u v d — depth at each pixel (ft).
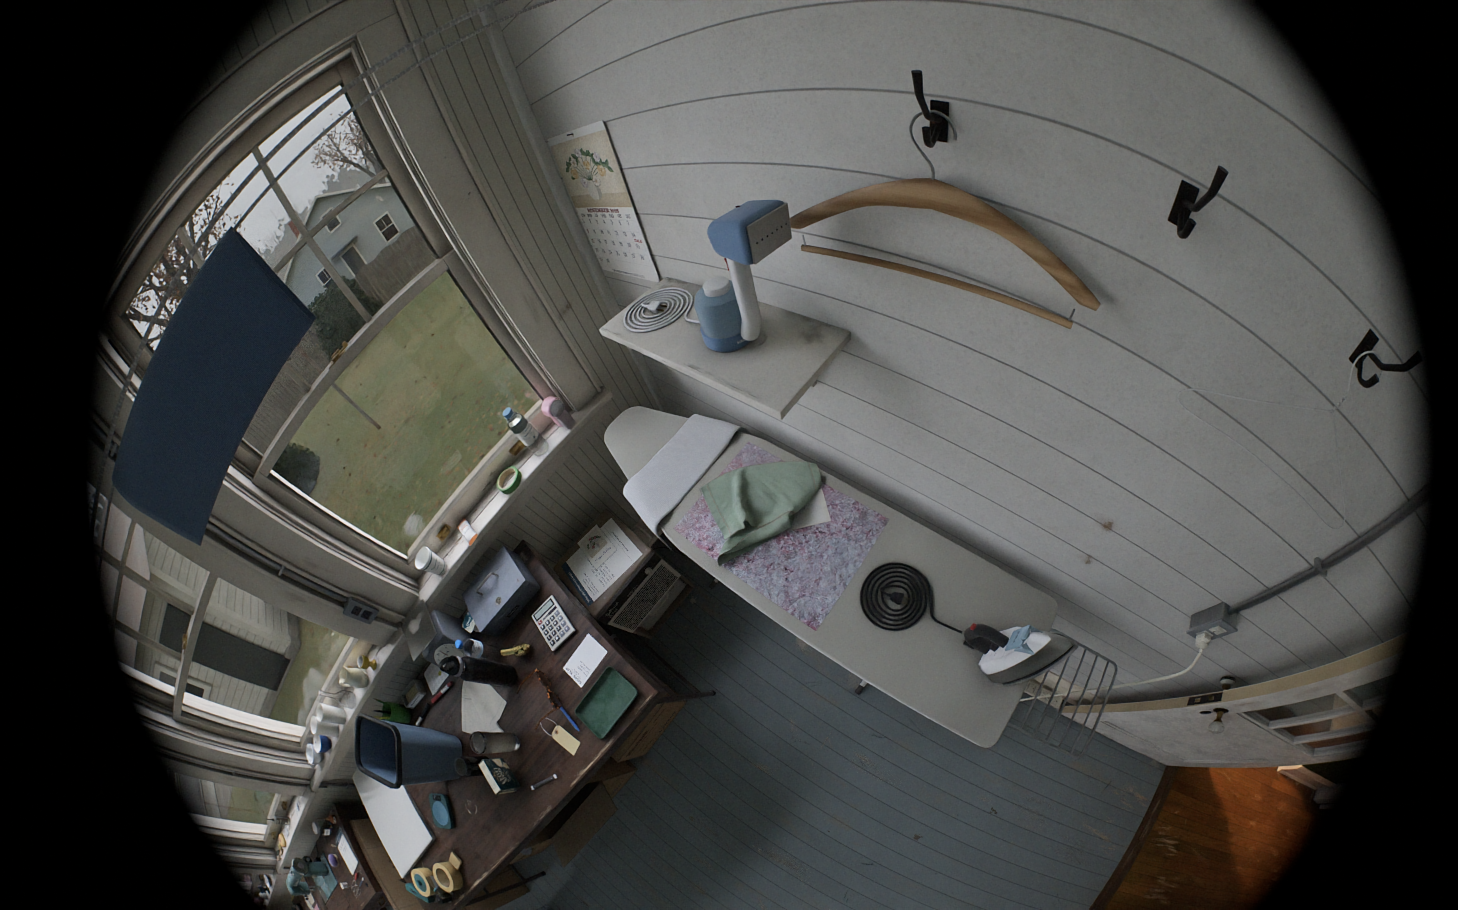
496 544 3.847
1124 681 2.645
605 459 4.825
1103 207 0.810
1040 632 1.701
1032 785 3.267
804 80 1.106
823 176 1.468
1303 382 0.455
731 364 2.147
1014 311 1.387
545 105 1.885
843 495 3.114
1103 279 0.993
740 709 4.730
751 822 3.759
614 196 2.375
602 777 3.533
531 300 3.009
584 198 2.589
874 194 1.296
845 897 2.891
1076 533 1.998
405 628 2.770
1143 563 1.674
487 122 1.821
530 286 2.931
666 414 3.909
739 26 0.985
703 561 2.987
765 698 4.778
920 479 2.804
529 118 2.007
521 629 3.344
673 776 4.241
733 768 4.250
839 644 2.484
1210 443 0.967
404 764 1.785
